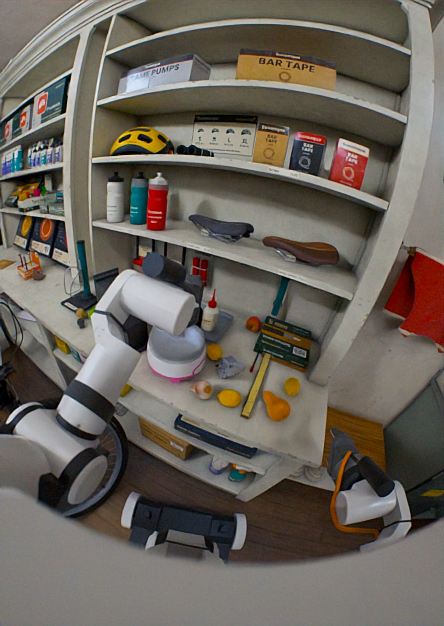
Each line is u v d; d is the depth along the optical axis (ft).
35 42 1.094
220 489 3.360
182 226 2.885
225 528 2.240
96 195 2.622
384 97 1.287
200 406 2.055
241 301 3.415
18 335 5.130
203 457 3.617
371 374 3.043
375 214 2.040
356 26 0.776
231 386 2.316
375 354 2.874
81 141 2.419
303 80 1.190
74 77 1.648
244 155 2.374
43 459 0.526
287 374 2.560
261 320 3.424
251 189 2.568
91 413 0.764
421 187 1.648
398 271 2.245
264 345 2.735
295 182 2.043
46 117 2.155
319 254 2.072
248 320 3.103
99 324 0.912
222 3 0.957
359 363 3.061
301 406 2.176
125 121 2.379
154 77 1.612
